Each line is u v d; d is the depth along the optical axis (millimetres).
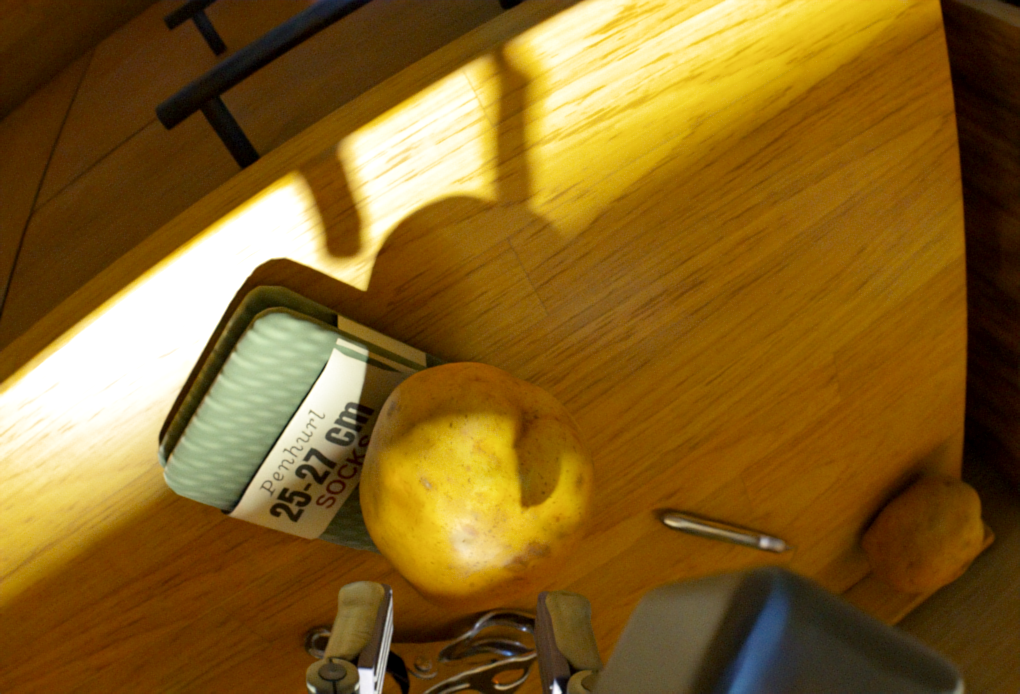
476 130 263
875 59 308
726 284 342
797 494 455
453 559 231
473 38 265
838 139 323
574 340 327
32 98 823
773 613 52
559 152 279
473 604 246
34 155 571
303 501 286
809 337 383
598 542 404
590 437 360
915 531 473
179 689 354
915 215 368
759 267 344
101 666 328
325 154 249
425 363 285
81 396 257
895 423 461
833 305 377
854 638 53
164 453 272
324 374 261
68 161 491
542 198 287
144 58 615
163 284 249
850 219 351
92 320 246
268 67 416
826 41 294
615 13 258
